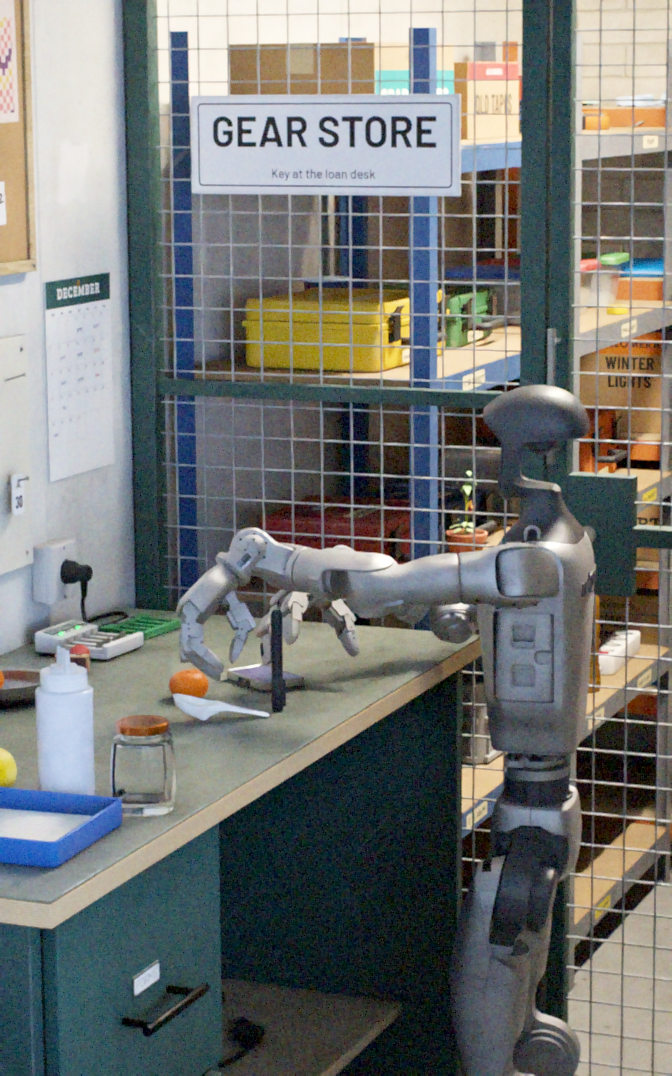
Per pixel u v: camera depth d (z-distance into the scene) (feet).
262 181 12.940
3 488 12.185
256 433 15.008
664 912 17.691
